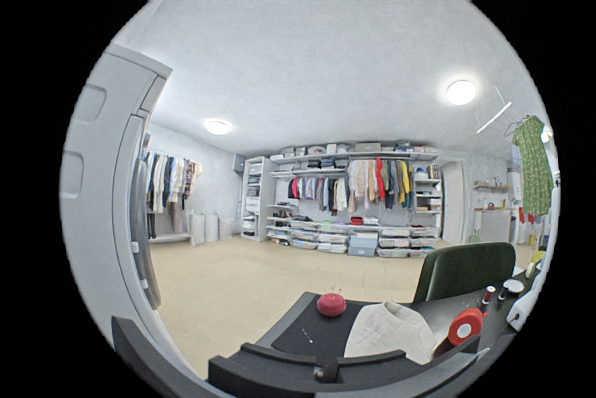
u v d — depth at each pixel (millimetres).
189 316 566
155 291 134
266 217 3345
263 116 1914
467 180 1879
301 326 209
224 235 2875
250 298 1080
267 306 1007
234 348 454
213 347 394
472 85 495
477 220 1603
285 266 1964
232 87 1201
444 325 117
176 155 2013
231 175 3507
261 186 3168
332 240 2701
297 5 360
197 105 1359
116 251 55
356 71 1006
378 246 2481
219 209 3155
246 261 1954
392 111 1531
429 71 691
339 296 273
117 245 60
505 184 1142
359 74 1039
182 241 2099
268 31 580
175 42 328
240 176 3817
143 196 163
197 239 2224
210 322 611
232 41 599
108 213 52
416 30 347
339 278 1639
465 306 128
